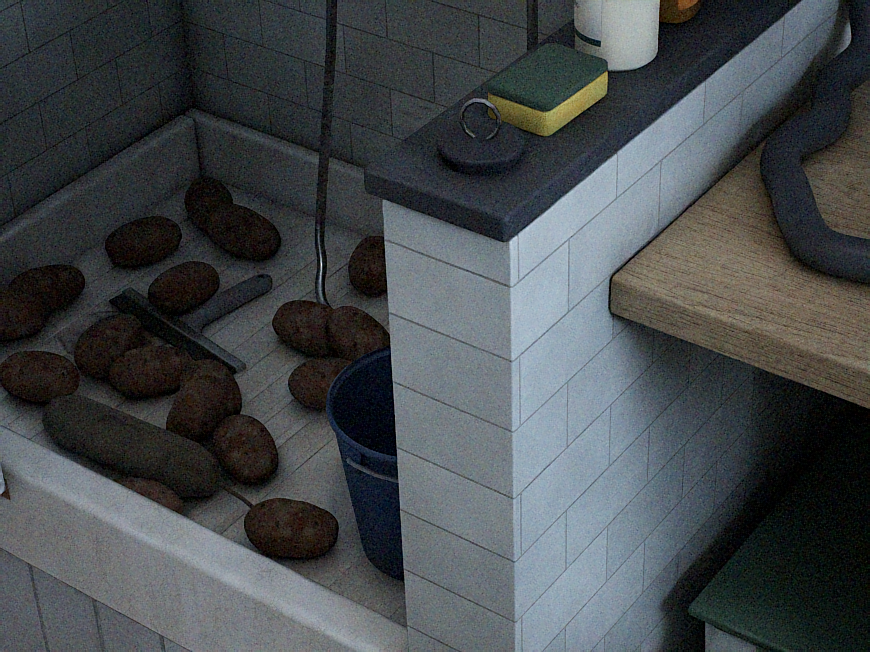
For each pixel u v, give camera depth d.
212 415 2.283
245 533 2.218
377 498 2.061
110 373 2.408
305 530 2.145
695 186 1.758
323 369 2.373
